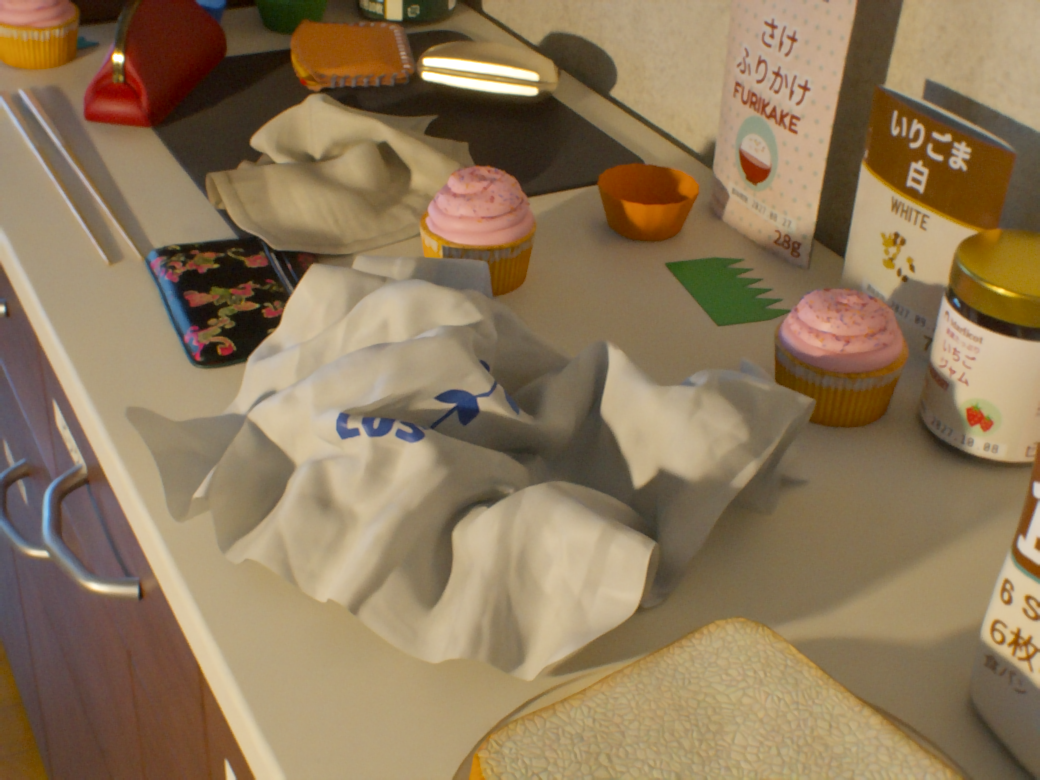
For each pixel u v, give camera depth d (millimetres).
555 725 447
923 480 654
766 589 586
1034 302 618
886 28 781
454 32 1126
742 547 608
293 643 548
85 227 821
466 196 765
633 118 1003
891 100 724
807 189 802
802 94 785
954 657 557
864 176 756
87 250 806
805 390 681
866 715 456
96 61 1051
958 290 644
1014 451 656
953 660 555
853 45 807
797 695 463
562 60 1097
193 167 896
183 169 901
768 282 808
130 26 932
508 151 937
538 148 943
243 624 555
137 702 832
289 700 523
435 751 505
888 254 744
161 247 790
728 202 861
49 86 1006
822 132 782
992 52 719
